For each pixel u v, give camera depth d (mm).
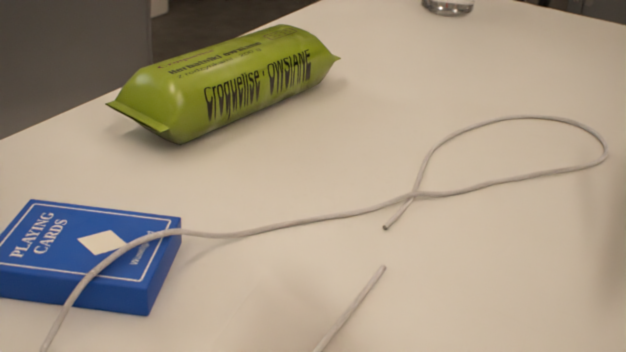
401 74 672
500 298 396
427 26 802
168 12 3038
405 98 624
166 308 368
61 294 360
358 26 784
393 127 572
